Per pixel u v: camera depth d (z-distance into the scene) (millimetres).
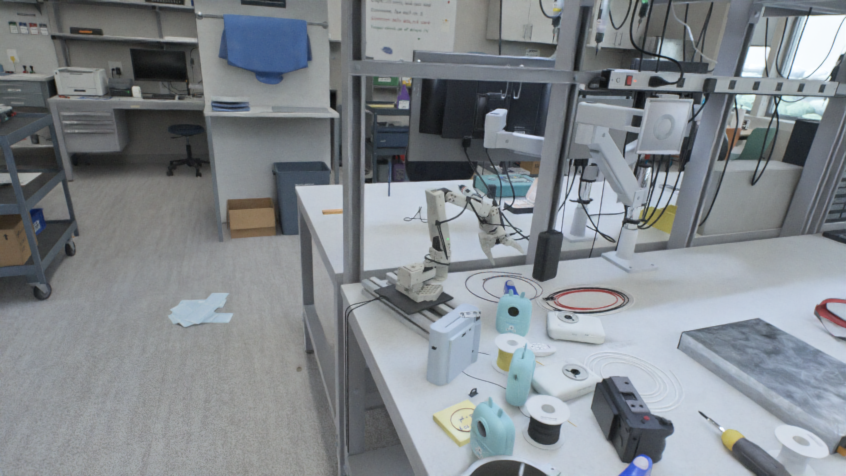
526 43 6636
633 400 813
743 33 1459
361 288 1294
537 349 1050
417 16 6006
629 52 7050
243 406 2047
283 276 3176
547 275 1388
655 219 1896
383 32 5939
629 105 1433
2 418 1901
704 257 1645
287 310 2786
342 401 1552
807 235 1924
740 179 1802
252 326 2612
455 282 1360
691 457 810
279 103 3756
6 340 2363
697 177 1644
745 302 1351
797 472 782
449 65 1176
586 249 1658
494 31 6196
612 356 1063
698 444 838
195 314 2630
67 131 4582
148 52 4945
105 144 4747
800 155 1998
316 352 1940
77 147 4677
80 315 2606
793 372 976
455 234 1708
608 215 2016
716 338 1080
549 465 710
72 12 4871
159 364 2268
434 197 1097
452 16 6151
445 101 1597
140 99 4801
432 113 1621
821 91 1596
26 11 4732
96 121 4636
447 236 1142
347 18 1071
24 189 2730
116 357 2296
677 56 6746
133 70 4940
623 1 6540
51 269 3065
